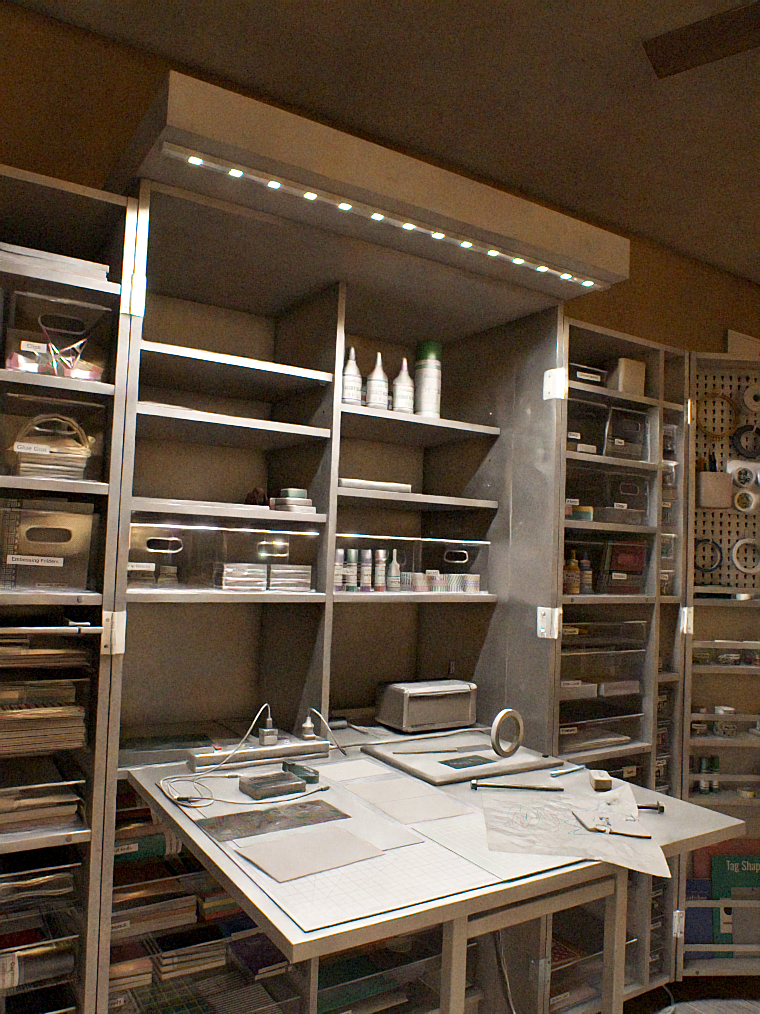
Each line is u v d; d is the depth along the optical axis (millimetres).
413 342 2205
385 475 2200
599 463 1911
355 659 2131
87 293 1280
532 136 2214
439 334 2115
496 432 1974
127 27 1796
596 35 1765
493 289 1742
